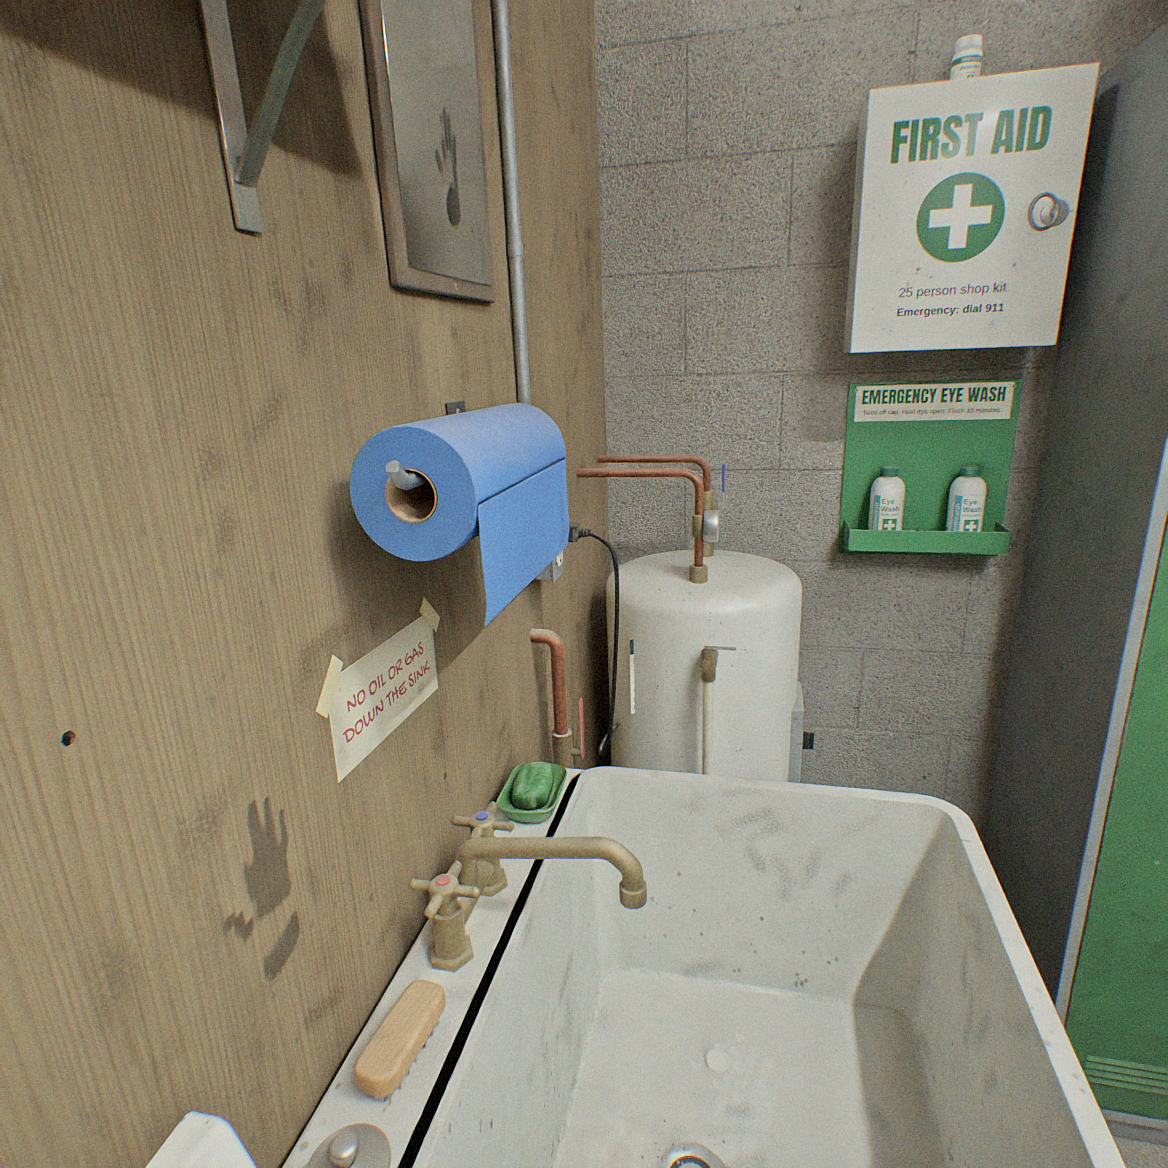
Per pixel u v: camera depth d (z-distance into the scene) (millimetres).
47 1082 371
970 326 1308
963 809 1730
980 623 1593
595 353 1512
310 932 588
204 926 473
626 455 1488
